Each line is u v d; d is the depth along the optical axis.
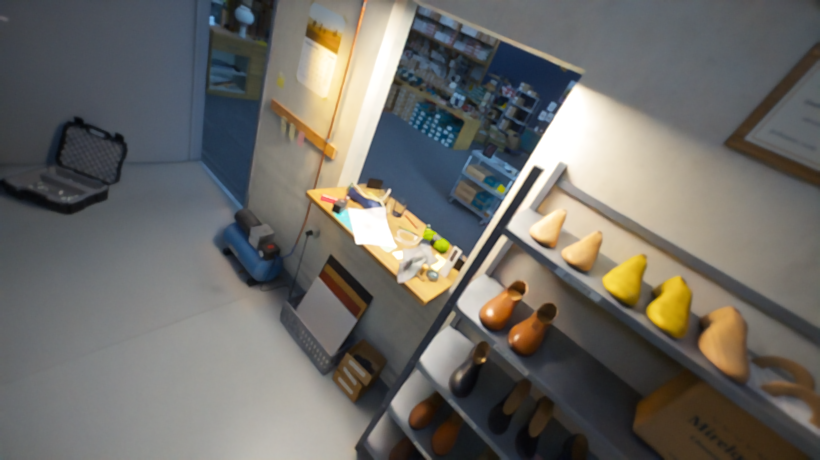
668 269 1.021
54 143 2.396
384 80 1.658
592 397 1.022
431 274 1.500
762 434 0.775
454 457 1.396
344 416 1.808
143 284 1.973
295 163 2.090
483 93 11.768
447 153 7.373
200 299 2.041
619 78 1.002
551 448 1.217
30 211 2.073
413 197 4.623
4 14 1.907
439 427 1.450
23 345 1.502
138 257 2.110
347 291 1.964
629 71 0.984
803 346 0.876
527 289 1.236
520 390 1.301
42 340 1.546
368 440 1.643
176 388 1.602
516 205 0.927
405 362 1.830
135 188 2.605
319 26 1.725
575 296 1.206
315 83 1.827
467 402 1.236
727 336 0.803
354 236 1.554
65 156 2.361
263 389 1.756
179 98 2.795
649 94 0.967
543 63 11.274
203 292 2.089
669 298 0.866
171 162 3.068
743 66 0.843
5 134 2.194
